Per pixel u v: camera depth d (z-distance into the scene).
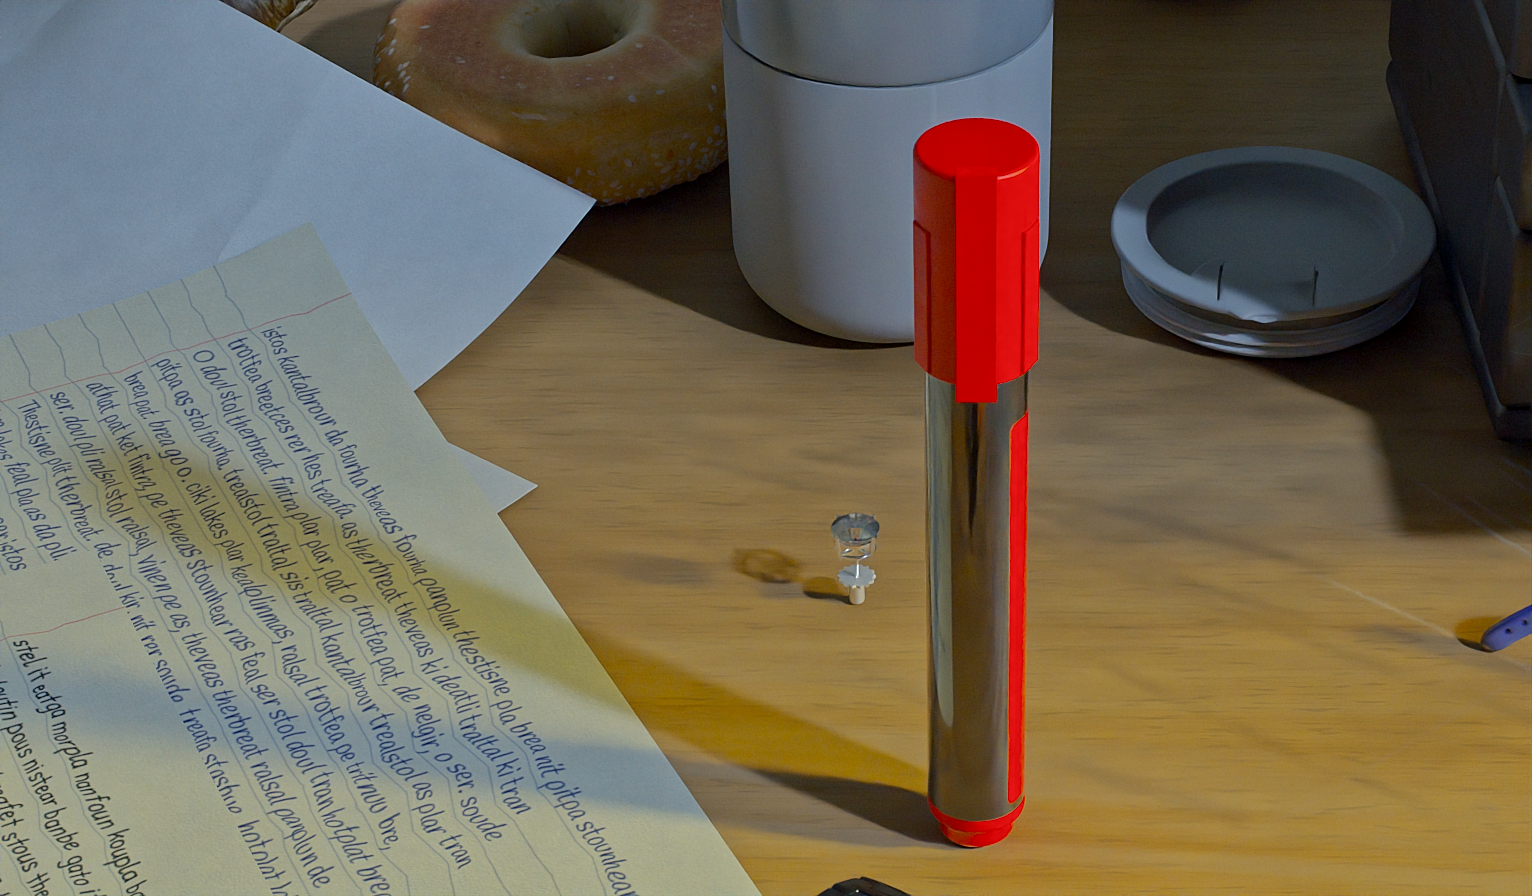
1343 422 0.637
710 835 0.549
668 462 0.634
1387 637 0.586
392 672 0.585
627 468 0.633
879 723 0.572
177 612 0.599
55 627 0.596
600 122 0.687
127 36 0.712
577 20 0.732
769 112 0.636
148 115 0.705
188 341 0.667
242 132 0.700
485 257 0.676
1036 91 0.641
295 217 0.689
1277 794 0.554
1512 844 0.542
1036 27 0.632
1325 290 0.648
